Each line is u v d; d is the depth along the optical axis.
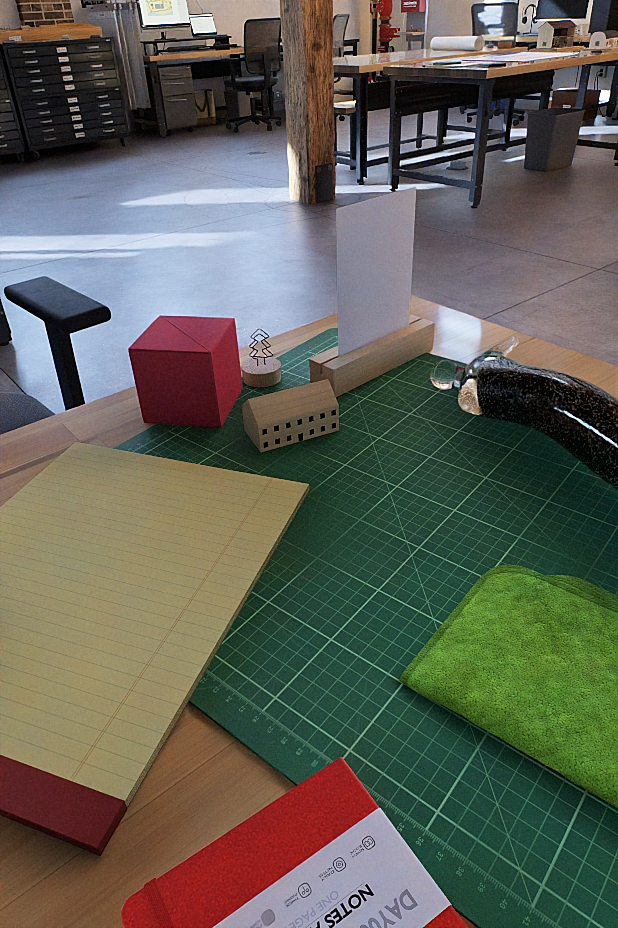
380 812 0.282
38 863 0.291
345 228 0.568
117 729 0.334
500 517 0.469
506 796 0.304
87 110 6.294
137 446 0.568
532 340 0.716
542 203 4.115
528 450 0.537
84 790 0.308
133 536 0.458
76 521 0.475
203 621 0.391
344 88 9.139
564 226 3.680
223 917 0.254
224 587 0.414
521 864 0.280
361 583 0.421
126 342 2.615
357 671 0.365
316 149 4.196
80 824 0.295
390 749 0.326
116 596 0.412
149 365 0.563
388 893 0.256
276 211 4.236
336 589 0.418
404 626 0.390
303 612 0.403
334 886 0.260
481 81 3.690
